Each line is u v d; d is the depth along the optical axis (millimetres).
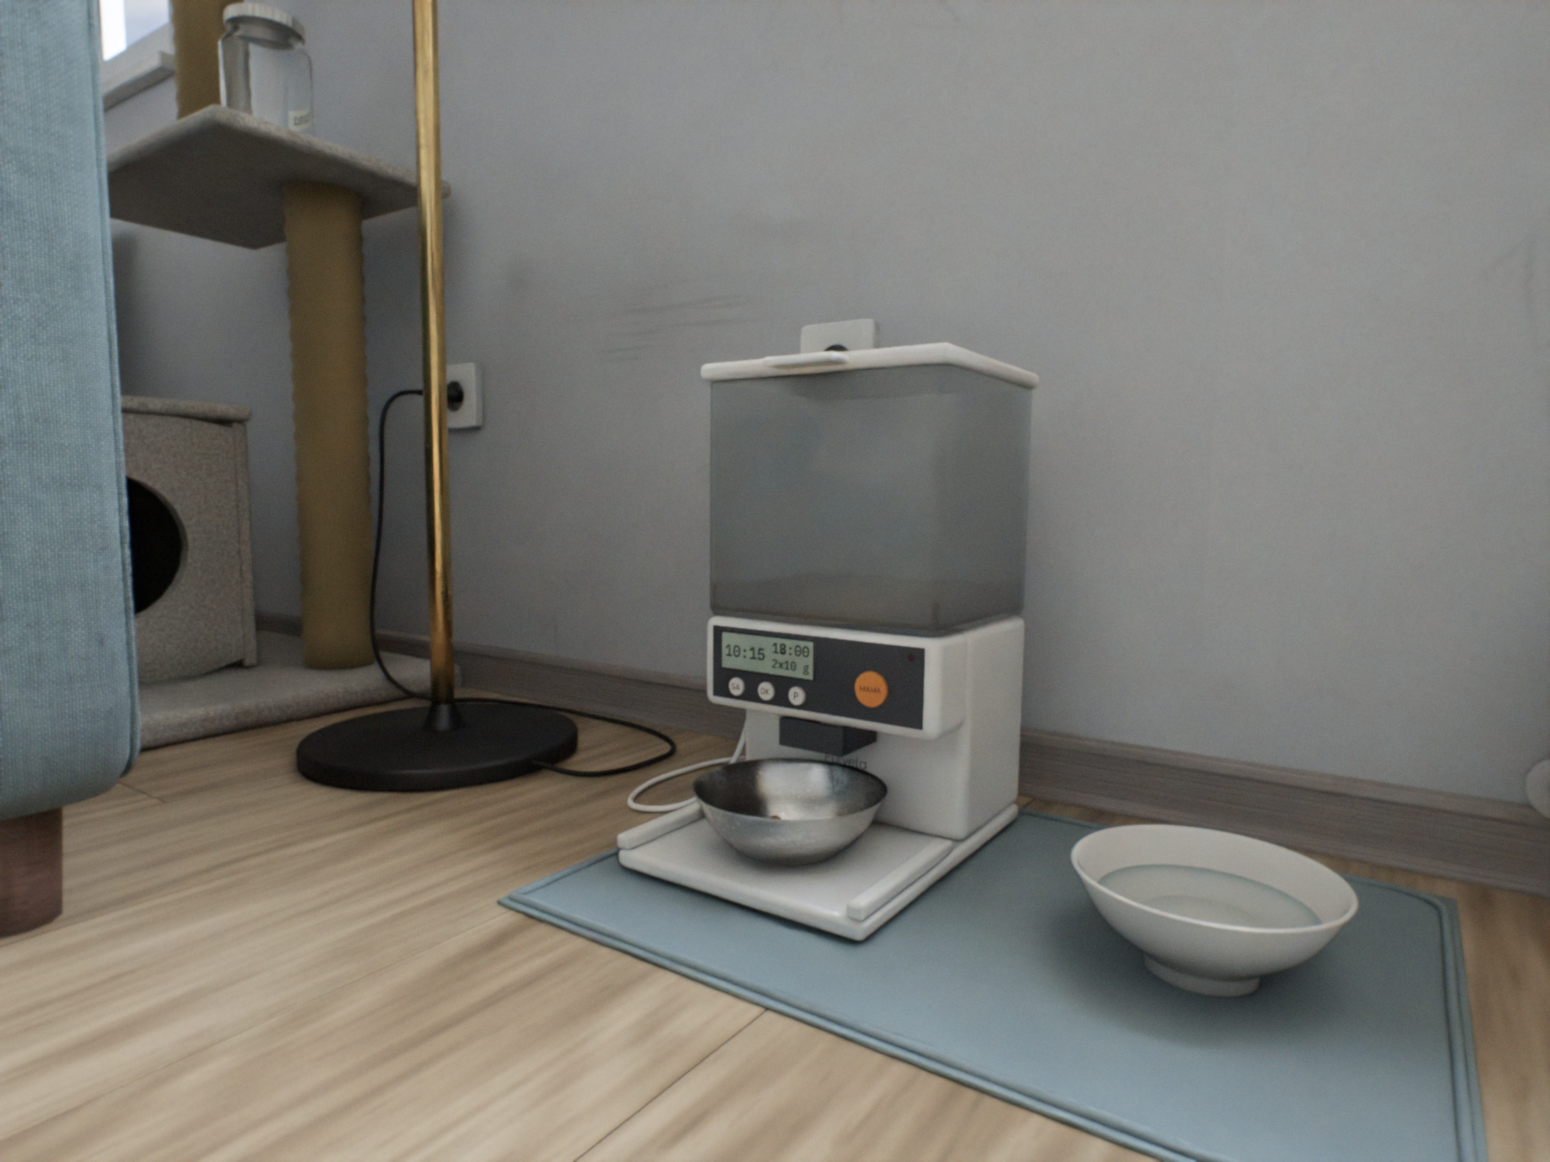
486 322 1161
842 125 861
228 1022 447
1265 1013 460
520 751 848
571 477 1098
